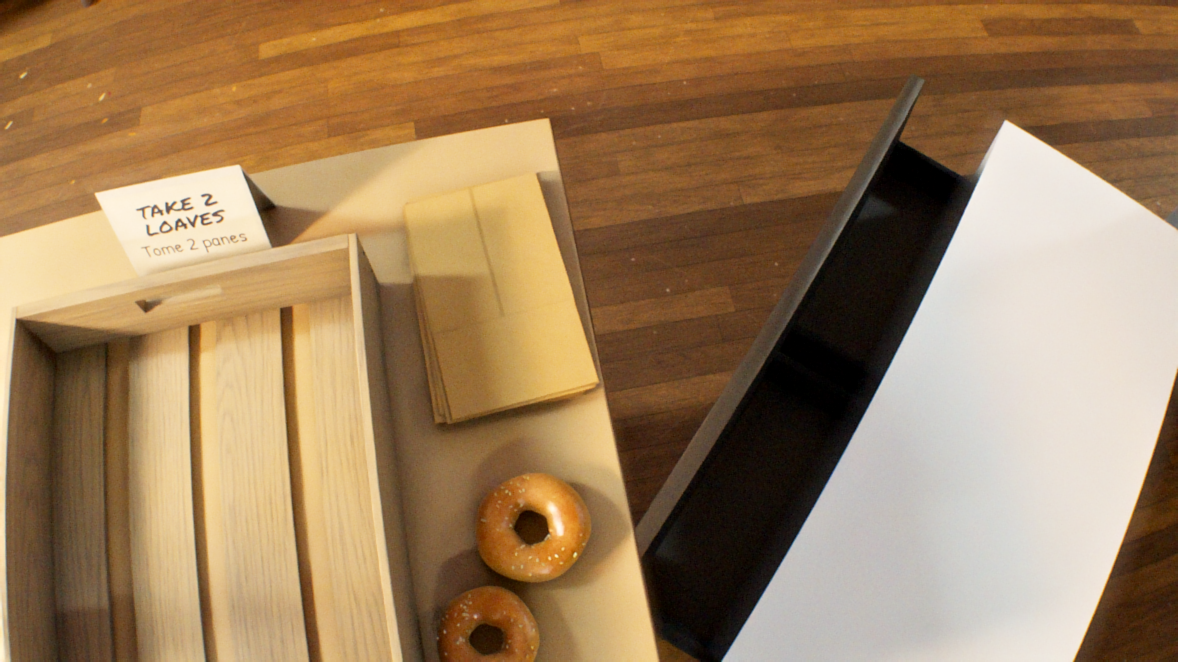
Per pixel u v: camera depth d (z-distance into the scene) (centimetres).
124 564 86.3
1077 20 215.8
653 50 207.1
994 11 215.4
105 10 219.8
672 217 188.4
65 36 216.6
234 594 84.5
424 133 197.8
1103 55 210.7
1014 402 131.8
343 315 96.9
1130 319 137.4
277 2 216.7
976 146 196.7
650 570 148.0
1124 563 156.9
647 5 213.2
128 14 218.4
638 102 200.7
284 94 203.6
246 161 195.9
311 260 89.5
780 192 190.9
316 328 96.3
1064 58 209.4
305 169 105.8
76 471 89.5
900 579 121.3
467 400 91.7
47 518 85.9
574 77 203.8
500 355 93.6
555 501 86.0
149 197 91.1
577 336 94.4
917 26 211.9
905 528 124.3
